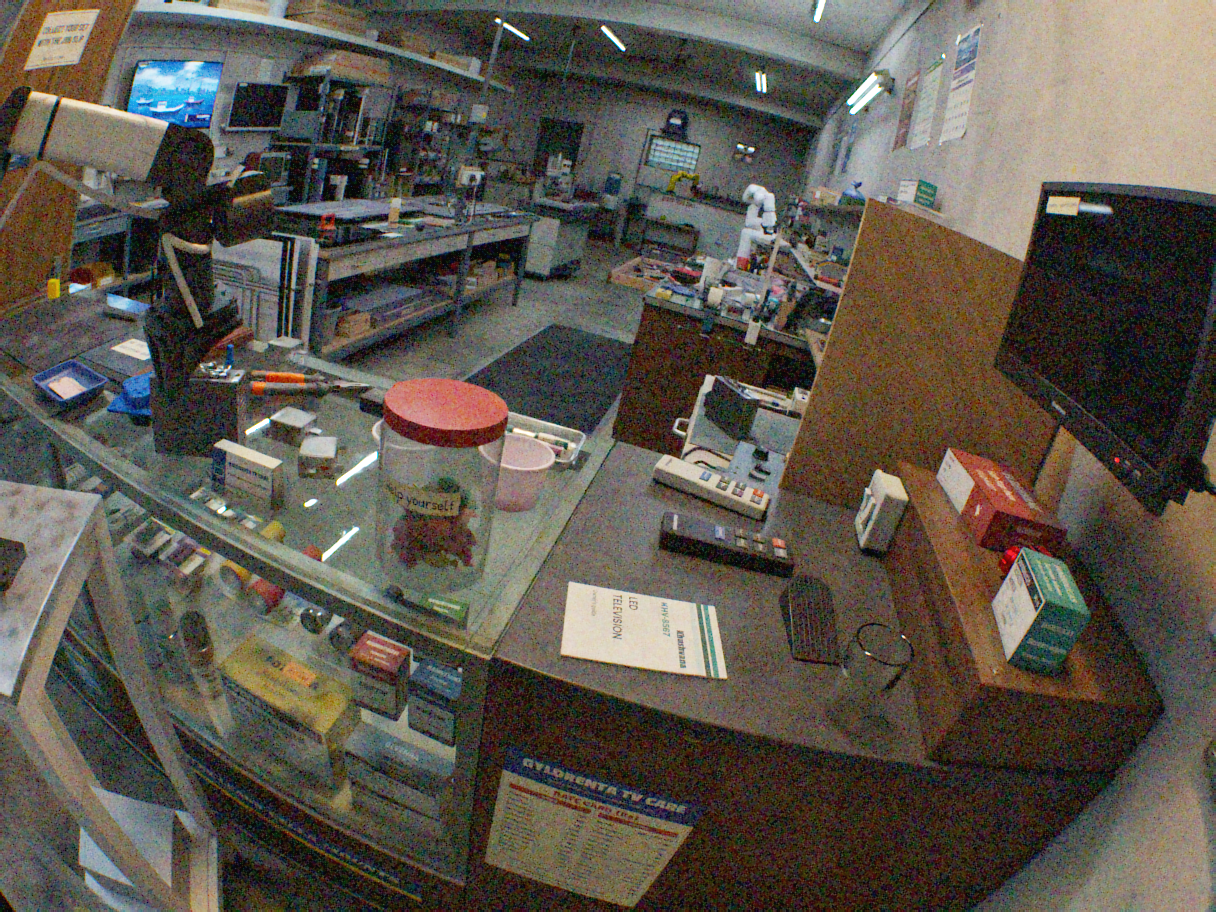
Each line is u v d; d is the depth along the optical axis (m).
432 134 7.103
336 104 4.657
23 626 0.320
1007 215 1.204
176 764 0.676
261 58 3.914
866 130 3.571
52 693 0.973
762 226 4.346
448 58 6.118
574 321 5.251
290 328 2.414
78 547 0.450
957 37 1.667
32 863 0.467
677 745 0.506
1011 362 0.699
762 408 1.642
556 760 0.547
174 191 0.408
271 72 4.133
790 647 0.592
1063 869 0.430
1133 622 0.526
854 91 4.520
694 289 3.209
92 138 0.319
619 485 0.828
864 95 3.306
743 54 5.494
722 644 0.581
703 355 2.773
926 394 0.891
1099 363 0.481
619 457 0.904
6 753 0.691
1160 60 0.470
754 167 9.998
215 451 0.576
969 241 0.791
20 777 0.671
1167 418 0.351
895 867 0.532
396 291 3.891
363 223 3.275
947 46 1.801
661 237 8.588
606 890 0.637
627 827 0.569
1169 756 0.353
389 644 0.696
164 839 0.627
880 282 0.849
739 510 0.824
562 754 0.541
